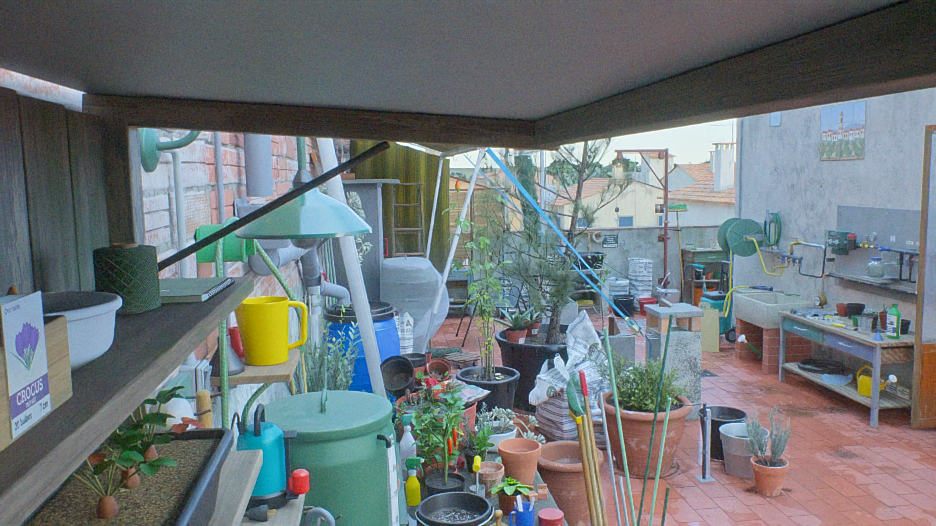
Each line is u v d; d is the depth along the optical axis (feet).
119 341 2.224
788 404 19.202
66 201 2.910
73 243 2.964
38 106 2.690
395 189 27.506
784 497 13.794
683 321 18.715
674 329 18.707
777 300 23.776
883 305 19.356
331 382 8.925
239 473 3.435
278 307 5.902
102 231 3.290
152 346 2.148
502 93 2.559
